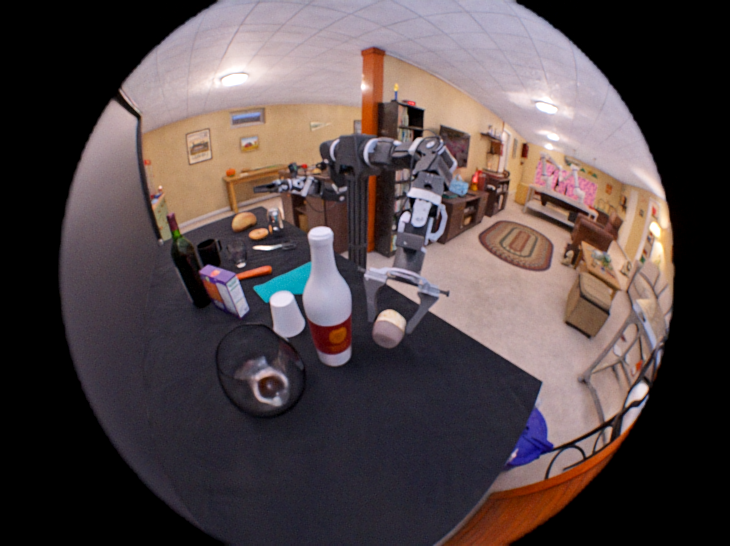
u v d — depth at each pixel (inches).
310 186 35.10
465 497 7.63
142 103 34.53
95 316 7.21
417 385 15.61
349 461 10.59
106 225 11.81
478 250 103.47
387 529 6.30
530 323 60.94
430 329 20.60
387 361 17.63
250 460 9.59
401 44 46.49
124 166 16.89
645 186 57.90
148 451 5.67
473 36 30.73
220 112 113.56
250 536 4.05
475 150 131.33
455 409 13.57
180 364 14.81
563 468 18.99
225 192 149.89
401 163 22.69
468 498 7.50
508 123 156.24
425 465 10.17
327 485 9.01
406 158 21.16
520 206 197.36
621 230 141.99
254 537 4.10
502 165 197.45
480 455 10.13
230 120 126.38
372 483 9.28
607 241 88.10
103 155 8.37
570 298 62.17
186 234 40.46
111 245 12.96
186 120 97.49
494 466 9.12
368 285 16.29
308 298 13.42
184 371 14.32
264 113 140.90
